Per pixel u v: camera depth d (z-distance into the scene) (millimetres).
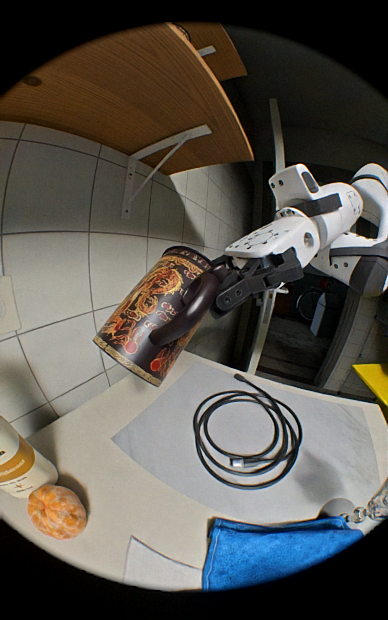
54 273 192
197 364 382
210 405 257
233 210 816
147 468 140
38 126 65
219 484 124
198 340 757
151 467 142
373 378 280
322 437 163
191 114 124
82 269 236
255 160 1096
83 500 71
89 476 106
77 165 158
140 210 309
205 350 879
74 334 243
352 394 1069
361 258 152
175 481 127
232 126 142
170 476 133
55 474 82
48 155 109
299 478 110
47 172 123
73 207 186
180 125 149
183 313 94
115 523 57
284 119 698
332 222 140
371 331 915
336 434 159
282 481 113
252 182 1123
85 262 238
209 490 116
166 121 138
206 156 240
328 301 2273
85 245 229
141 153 220
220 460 159
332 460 116
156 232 372
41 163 107
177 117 130
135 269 346
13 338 142
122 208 266
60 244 189
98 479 106
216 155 232
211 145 200
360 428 147
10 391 130
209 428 214
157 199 340
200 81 63
